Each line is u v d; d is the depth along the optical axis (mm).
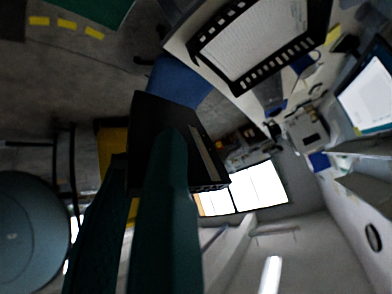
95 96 999
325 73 505
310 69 351
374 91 255
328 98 819
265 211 3614
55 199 715
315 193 2761
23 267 248
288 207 3194
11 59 324
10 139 776
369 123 349
